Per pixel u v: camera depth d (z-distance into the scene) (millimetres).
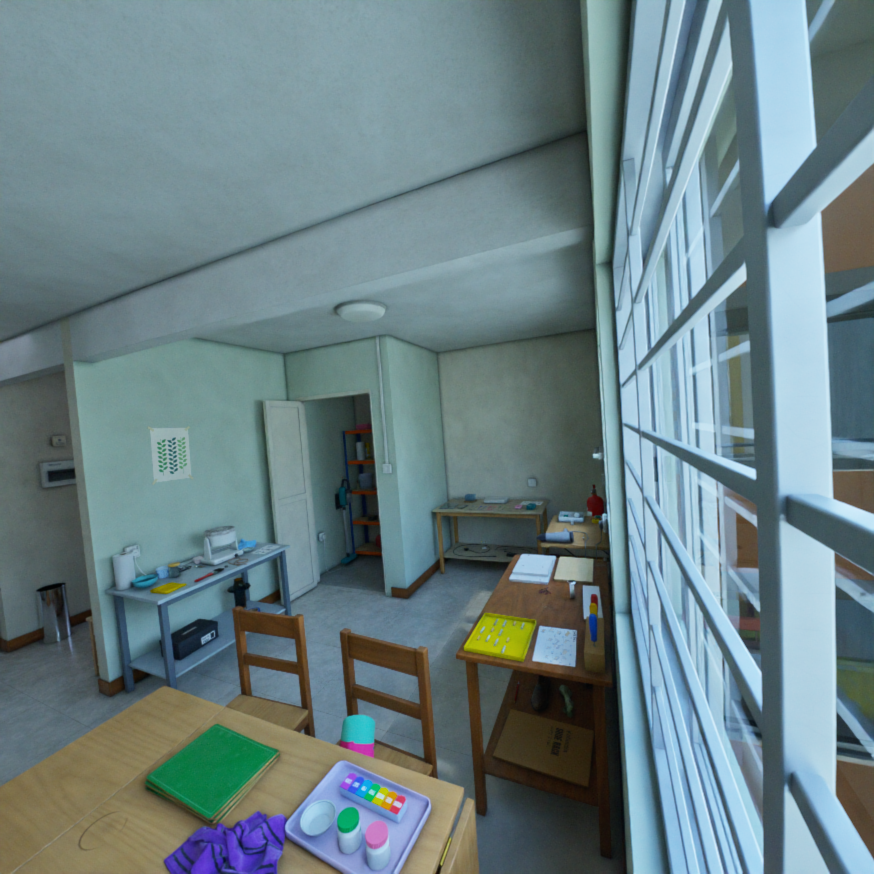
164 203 1388
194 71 893
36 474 3432
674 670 948
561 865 1396
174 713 1316
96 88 910
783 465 159
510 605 1950
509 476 4517
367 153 1221
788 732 163
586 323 3803
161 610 2344
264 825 875
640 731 815
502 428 4514
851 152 107
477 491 4688
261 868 794
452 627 3147
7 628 3194
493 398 4534
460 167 1324
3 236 1497
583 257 2175
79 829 918
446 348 4571
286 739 1173
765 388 164
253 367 3797
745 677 223
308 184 1353
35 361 2670
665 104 565
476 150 1244
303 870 806
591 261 2241
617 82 561
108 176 1220
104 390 2620
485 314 3218
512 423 4463
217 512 3357
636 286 697
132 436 2768
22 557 3312
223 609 3354
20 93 900
